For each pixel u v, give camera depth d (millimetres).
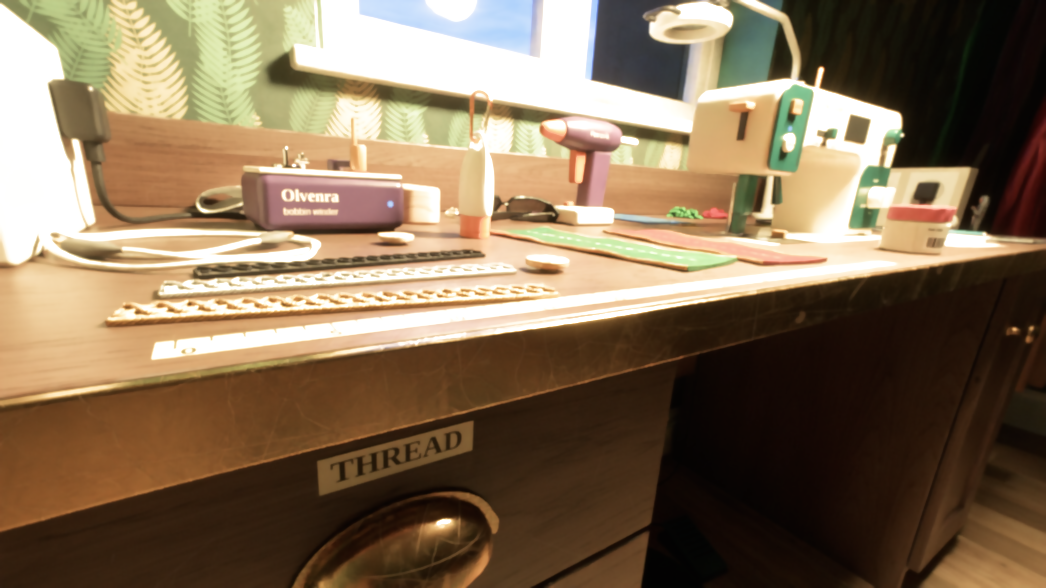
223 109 637
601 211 701
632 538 325
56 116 335
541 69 1063
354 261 298
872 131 740
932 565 1087
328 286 239
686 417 1377
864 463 1000
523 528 257
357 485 193
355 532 196
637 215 1049
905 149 1905
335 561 188
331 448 182
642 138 1083
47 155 308
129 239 346
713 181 1207
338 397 157
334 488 187
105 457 125
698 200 1192
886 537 982
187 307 184
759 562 1052
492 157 837
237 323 177
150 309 178
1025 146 1350
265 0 634
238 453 144
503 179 860
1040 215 1371
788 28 1121
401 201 468
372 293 213
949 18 1799
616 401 274
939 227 552
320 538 190
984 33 1474
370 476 195
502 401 198
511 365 195
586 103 929
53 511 123
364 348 161
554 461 257
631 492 308
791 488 1135
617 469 292
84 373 130
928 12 1697
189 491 158
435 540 200
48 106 323
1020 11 1348
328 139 682
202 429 136
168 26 589
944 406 883
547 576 280
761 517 1199
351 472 189
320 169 686
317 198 417
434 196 575
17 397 118
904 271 428
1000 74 1391
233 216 522
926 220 553
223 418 139
